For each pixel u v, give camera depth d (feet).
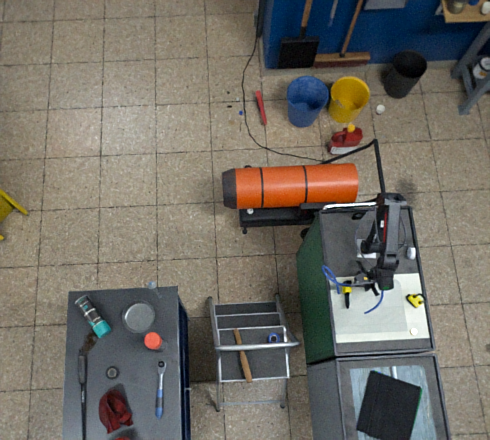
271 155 11.202
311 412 9.010
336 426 6.973
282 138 11.331
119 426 6.488
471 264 10.473
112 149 11.223
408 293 7.155
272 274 10.384
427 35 10.788
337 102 11.592
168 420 6.676
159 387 6.746
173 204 10.837
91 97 11.619
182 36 12.142
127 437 6.564
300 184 9.153
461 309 10.188
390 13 10.078
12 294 10.223
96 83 11.733
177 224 10.700
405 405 6.643
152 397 6.763
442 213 10.810
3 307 10.142
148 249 10.529
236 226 10.695
